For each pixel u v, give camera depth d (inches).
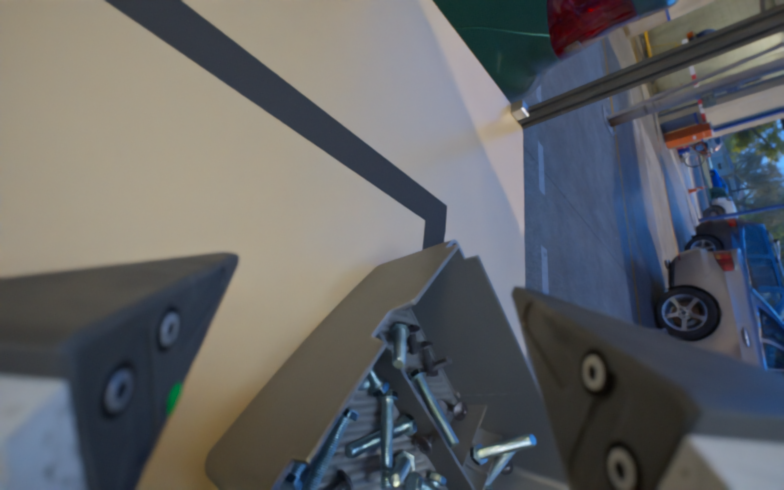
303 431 6.34
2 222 5.98
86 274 2.64
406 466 9.79
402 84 14.79
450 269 11.08
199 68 8.83
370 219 12.10
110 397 2.01
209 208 8.41
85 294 2.26
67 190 6.64
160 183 7.77
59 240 6.44
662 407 2.13
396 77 14.58
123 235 7.13
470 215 16.82
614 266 171.64
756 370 2.52
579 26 37.80
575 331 3.02
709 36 17.70
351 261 11.19
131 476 2.37
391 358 10.19
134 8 8.01
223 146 8.91
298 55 11.13
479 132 18.99
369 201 12.22
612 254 172.96
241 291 8.60
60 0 7.08
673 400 2.06
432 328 12.35
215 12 9.40
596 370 2.68
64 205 6.58
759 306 197.83
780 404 2.06
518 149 22.39
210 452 7.42
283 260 9.53
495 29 35.49
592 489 2.60
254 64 9.95
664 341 2.91
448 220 15.44
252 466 6.32
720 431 1.97
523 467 13.64
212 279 3.43
